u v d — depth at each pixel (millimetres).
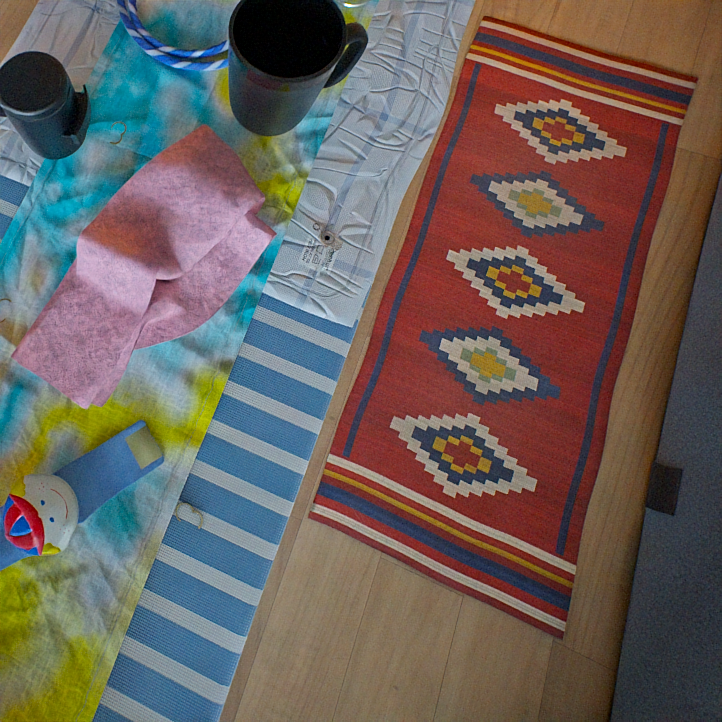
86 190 431
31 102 362
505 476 1196
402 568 1162
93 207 427
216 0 472
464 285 1304
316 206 424
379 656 1124
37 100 362
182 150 421
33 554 351
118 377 387
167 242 405
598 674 1110
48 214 428
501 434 1218
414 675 1115
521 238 1329
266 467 378
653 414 1227
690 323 1201
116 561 365
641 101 1410
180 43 463
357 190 426
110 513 372
